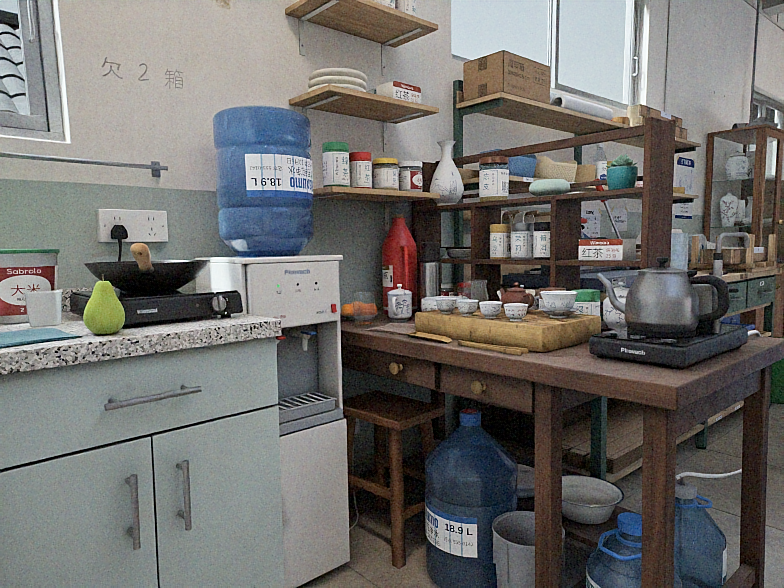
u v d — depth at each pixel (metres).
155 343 1.041
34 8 1.433
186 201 1.643
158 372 1.068
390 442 1.723
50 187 1.417
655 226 1.540
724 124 4.428
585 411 2.564
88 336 1.032
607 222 3.315
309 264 1.533
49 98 1.453
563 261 1.711
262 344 1.211
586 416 2.576
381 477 2.017
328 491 1.622
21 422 0.928
